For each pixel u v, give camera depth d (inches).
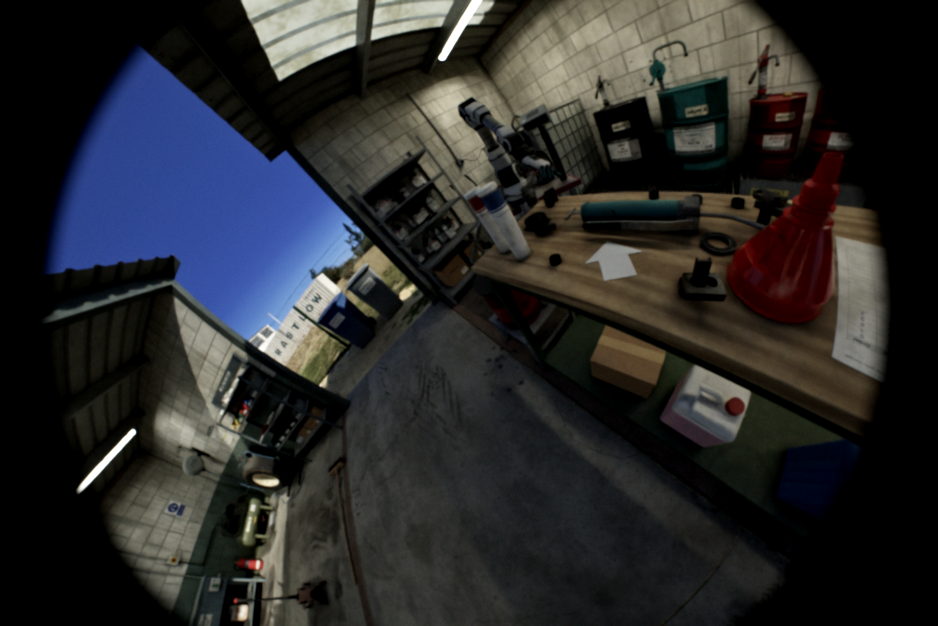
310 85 32.88
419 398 67.01
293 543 41.07
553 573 15.82
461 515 32.08
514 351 57.01
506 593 15.75
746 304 4.94
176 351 36.90
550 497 26.74
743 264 4.88
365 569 27.17
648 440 23.08
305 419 76.61
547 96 64.23
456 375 64.39
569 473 28.12
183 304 36.83
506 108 83.11
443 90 65.58
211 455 50.67
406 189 76.60
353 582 24.22
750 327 4.47
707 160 27.22
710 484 11.58
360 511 43.64
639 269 11.49
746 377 4.17
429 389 67.25
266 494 75.78
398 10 20.96
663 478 17.39
